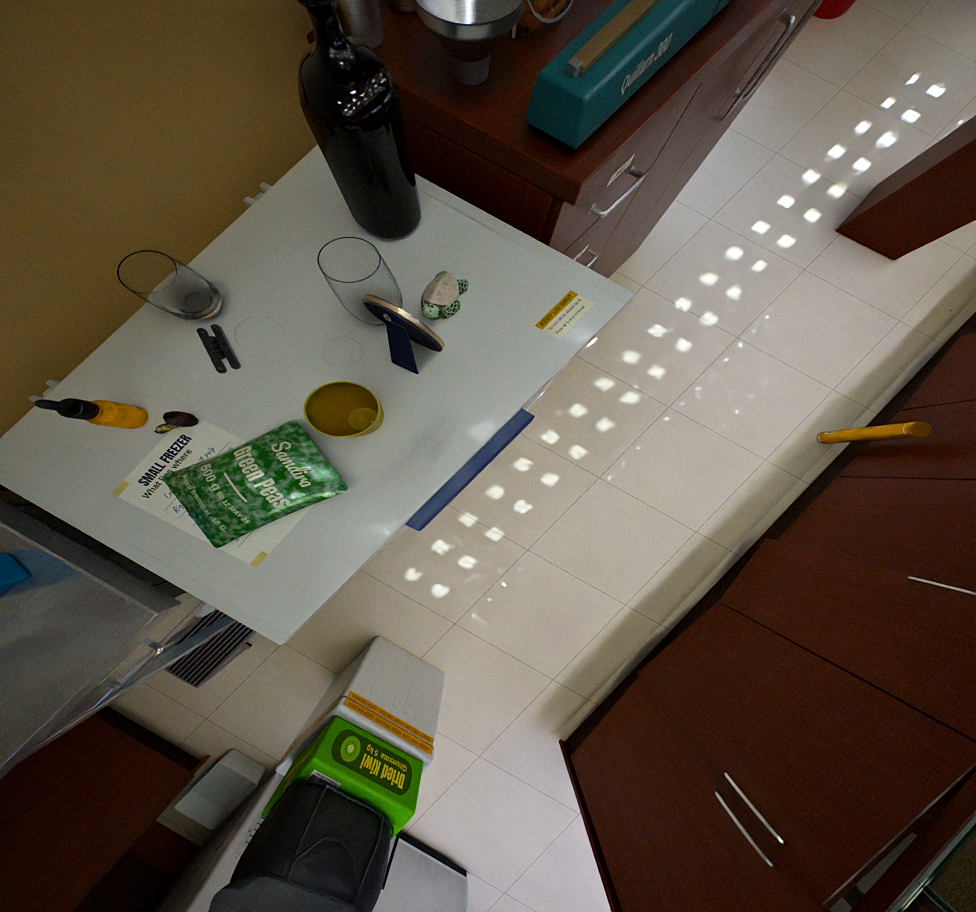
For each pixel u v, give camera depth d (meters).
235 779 1.175
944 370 1.133
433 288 0.362
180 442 0.389
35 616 0.371
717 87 0.480
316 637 1.201
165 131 0.329
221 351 0.388
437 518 1.222
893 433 1.014
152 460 0.388
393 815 0.703
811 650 0.820
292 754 0.833
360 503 0.389
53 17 0.243
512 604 1.210
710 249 1.272
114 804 0.949
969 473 0.854
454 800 1.179
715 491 1.232
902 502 0.923
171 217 0.383
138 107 0.305
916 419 1.087
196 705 1.189
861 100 1.301
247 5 0.307
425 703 1.007
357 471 0.390
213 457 0.361
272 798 0.722
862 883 0.733
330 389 0.335
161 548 0.385
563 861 1.172
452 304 0.380
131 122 0.308
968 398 1.007
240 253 0.401
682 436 1.240
